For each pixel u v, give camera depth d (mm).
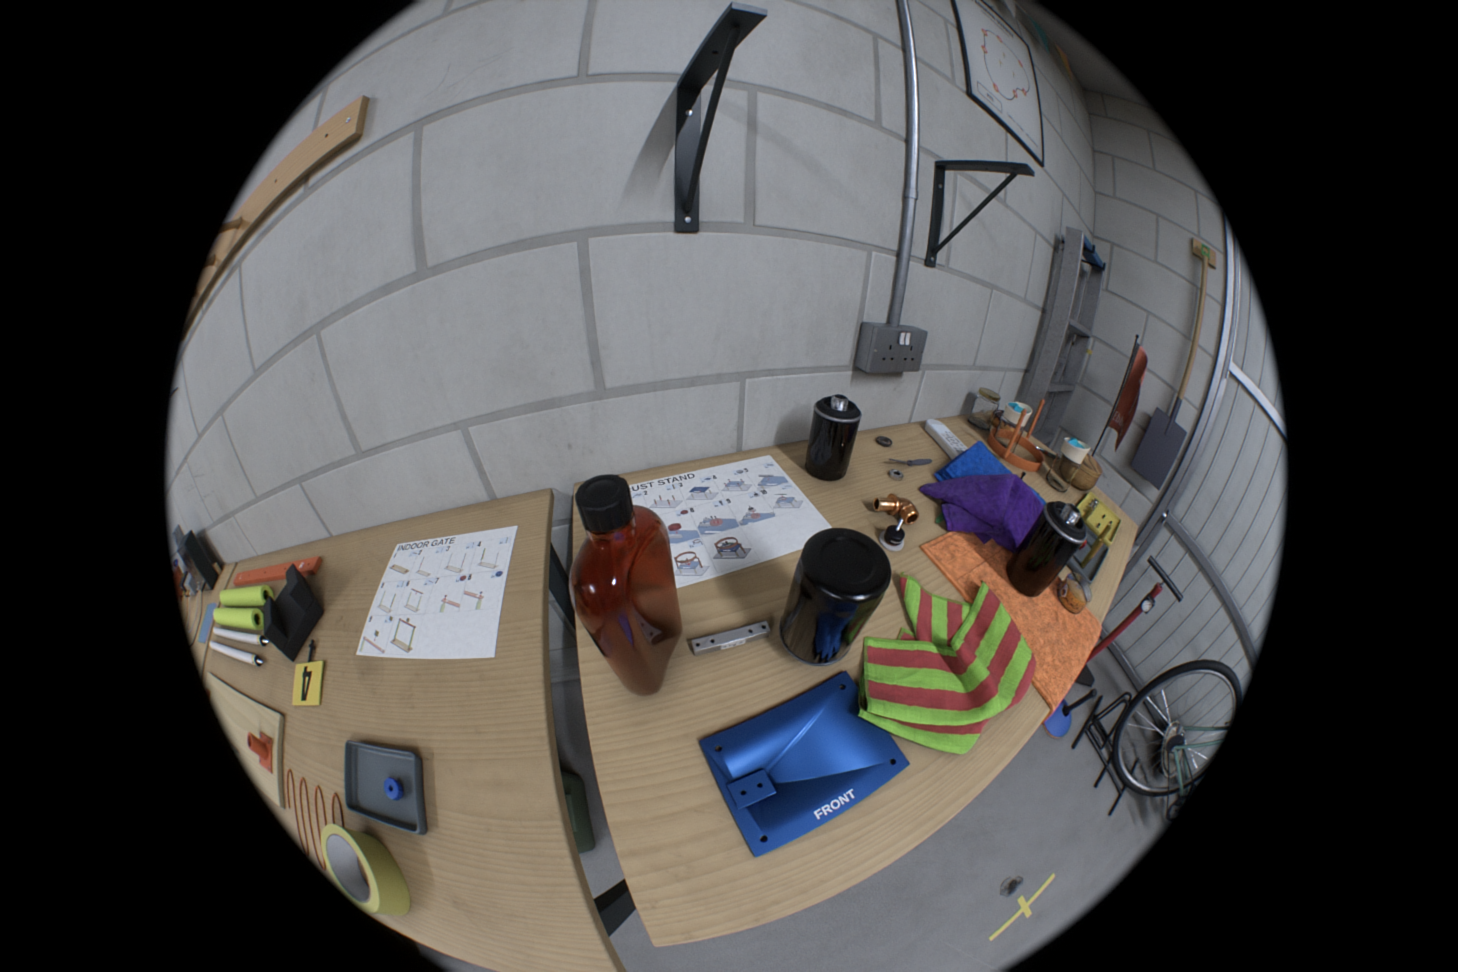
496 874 95
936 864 380
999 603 303
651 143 278
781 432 615
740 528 449
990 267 539
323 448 286
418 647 257
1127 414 625
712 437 570
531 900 85
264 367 148
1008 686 227
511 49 113
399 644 251
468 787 157
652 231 353
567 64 165
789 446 621
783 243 413
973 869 314
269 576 208
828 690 268
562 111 213
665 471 550
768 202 368
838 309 504
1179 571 429
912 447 635
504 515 451
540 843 137
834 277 467
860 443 639
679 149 290
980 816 462
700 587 372
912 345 545
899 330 516
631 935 265
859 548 247
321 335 210
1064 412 921
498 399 401
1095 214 494
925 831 145
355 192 133
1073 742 515
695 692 274
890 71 238
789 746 227
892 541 411
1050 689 215
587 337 406
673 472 549
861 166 357
